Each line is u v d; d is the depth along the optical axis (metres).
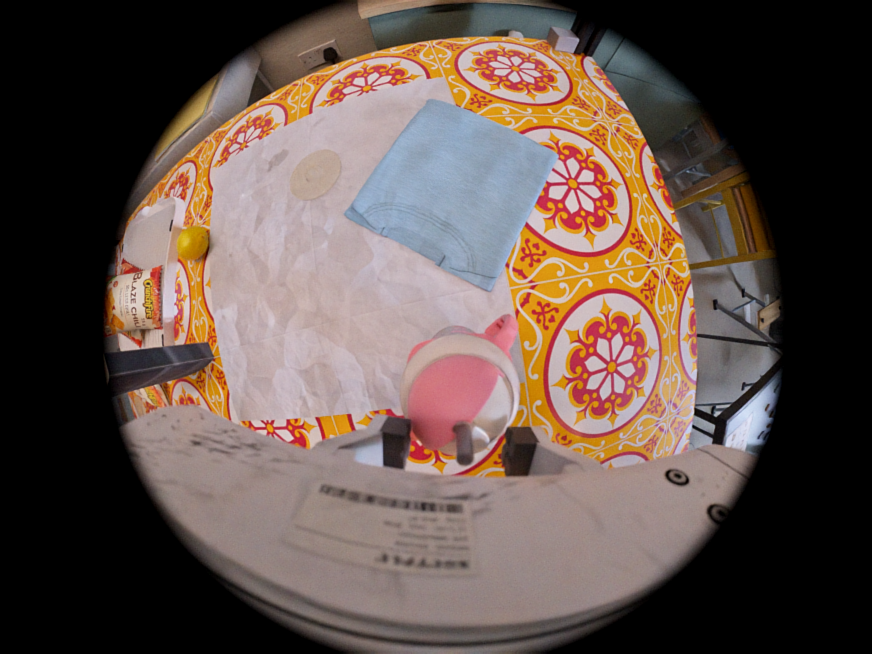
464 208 0.241
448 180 0.239
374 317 0.258
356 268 0.256
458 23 0.261
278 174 0.251
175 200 0.233
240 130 0.247
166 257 0.254
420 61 0.235
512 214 0.235
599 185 0.242
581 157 0.240
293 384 0.266
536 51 0.227
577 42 0.195
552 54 0.226
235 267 0.260
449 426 0.090
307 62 0.484
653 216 0.241
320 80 0.240
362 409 0.265
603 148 0.238
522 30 0.275
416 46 0.232
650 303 0.248
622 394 0.256
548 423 0.260
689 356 0.250
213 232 0.258
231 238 0.258
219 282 0.262
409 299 0.256
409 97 0.241
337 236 0.254
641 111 0.504
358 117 0.244
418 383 0.104
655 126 0.569
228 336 0.266
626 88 0.411
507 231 0.233
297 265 0.257
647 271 0.246
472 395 0.092
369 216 0.245
